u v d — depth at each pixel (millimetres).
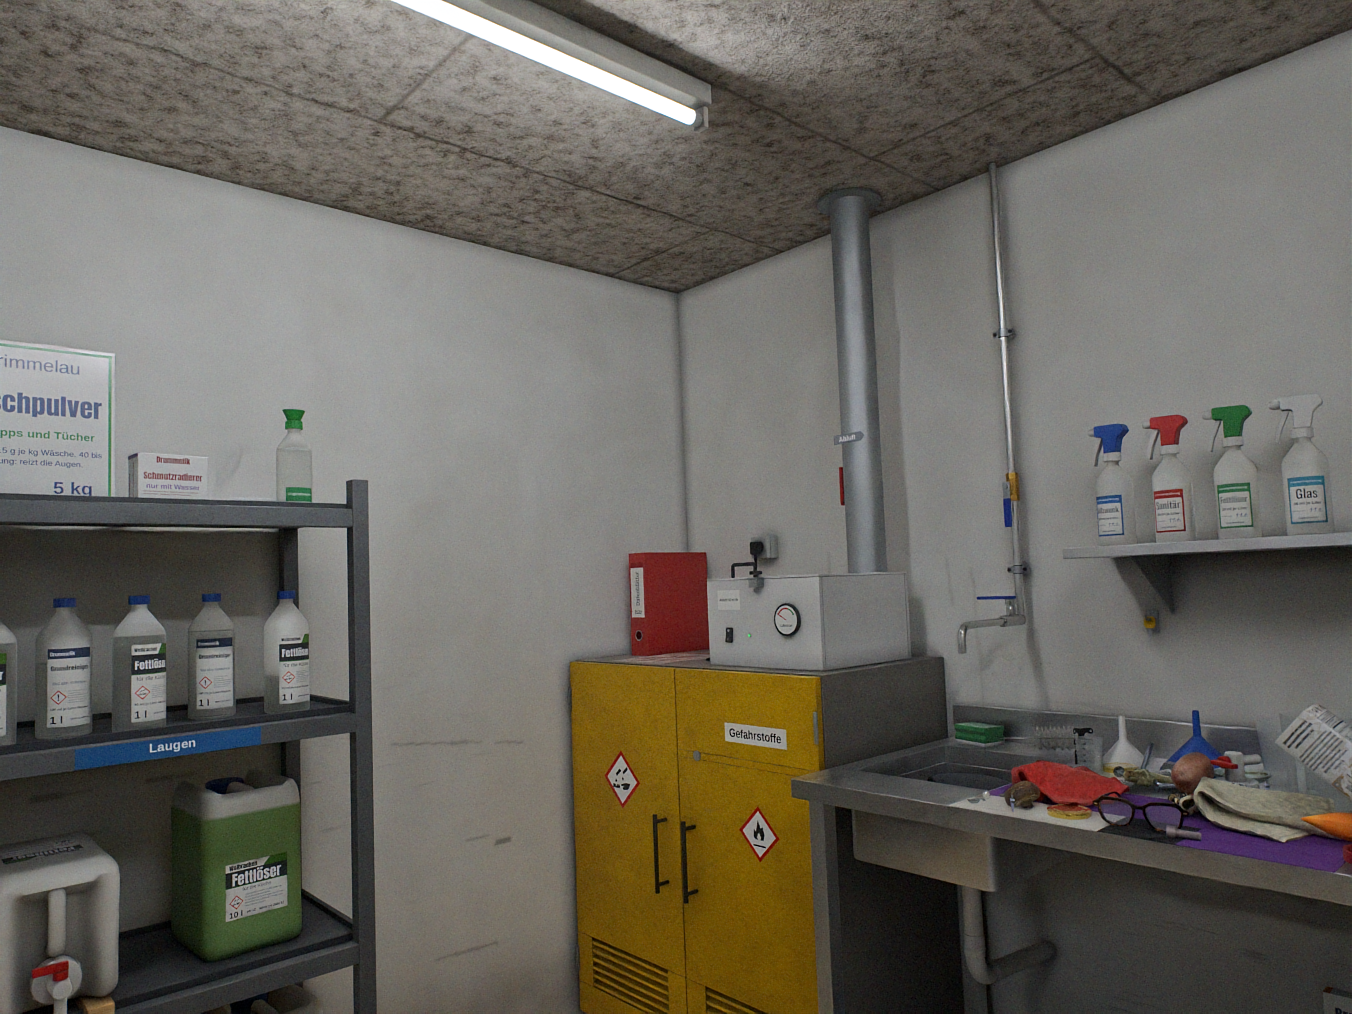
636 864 2489
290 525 1808
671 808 2386
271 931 1836
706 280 3065
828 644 2144
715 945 2257
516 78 1813
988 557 2297
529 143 2078
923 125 2065
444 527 2526
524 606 2679
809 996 2034
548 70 1789
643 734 2476
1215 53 1819
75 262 1986
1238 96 1894
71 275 1979
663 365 3119
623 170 2231
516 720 2633
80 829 1915
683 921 2347
